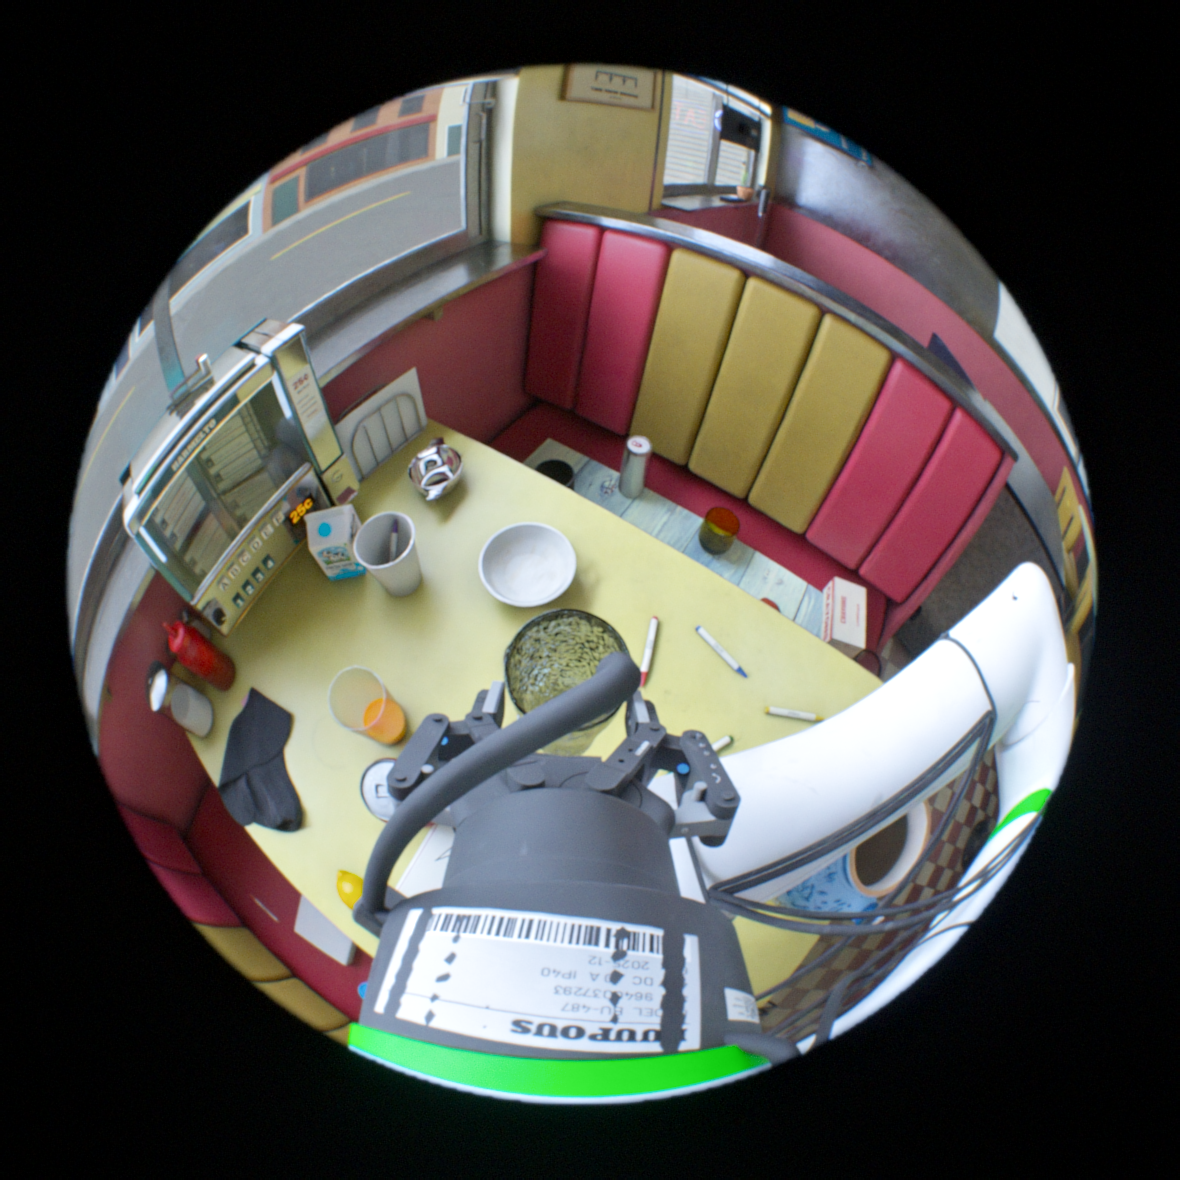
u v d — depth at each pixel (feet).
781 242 7.020
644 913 0.246
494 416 3.705
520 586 2.011
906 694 0.745
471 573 2.064
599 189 2.711
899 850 1.021
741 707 1.823
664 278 2.499
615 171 2.639
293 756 1.592
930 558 2.541
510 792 0.535
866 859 1.184
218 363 1.180
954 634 0.766
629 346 2.965
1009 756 0.589
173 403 1.058
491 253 2.356
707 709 1.817
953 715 0.640
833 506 2.856
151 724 1.559
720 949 0.232
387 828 0.260
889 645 4.685
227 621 1.605
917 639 4.672
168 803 1.702
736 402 2.815
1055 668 0.487
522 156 1.867
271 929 1.679
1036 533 2.251
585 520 2.227
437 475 2.327
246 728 1.597
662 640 1.955
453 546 2.127
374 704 1.677
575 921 0.231
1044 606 0.563
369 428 2.141
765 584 3.216
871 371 2.085
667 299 2.562
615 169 2.615
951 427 1.918
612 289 2.703
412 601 1.984
